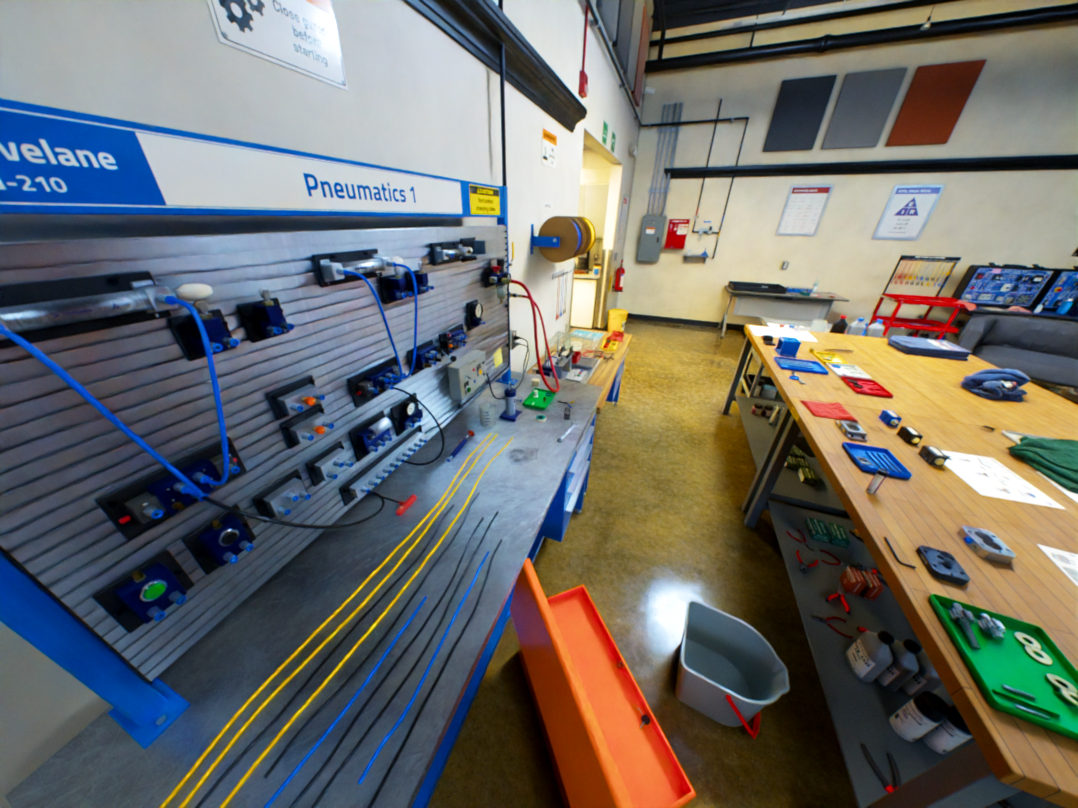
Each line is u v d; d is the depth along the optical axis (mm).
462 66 1279
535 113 1911
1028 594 849
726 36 4494
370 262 803
